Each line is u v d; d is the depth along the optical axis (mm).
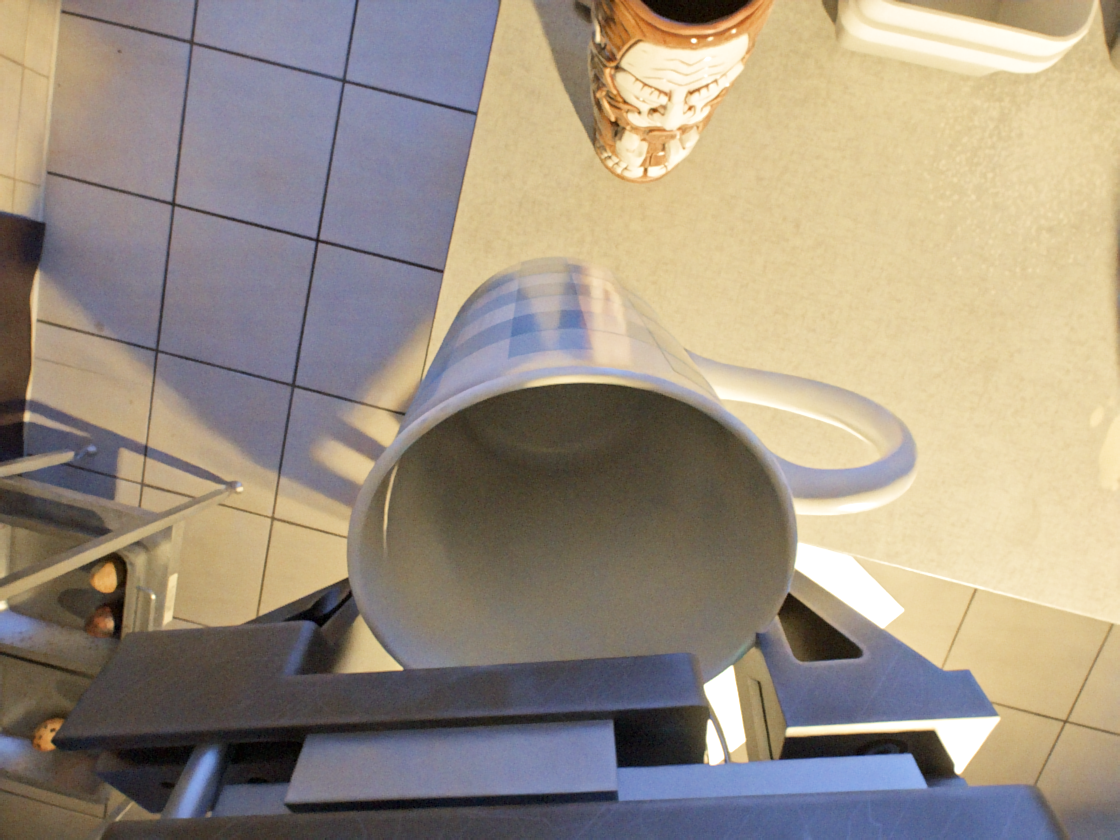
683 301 375
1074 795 1224
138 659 81
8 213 1052
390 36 1021
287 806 66
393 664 111
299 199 1081
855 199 358
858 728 86
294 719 71
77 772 1069
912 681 89
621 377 77
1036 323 366
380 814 61
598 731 67
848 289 368
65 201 1105
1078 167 348
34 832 1388
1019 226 356
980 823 54
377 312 1112
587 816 58
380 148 1056
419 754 68
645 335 104
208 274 1116
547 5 347
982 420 379
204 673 78
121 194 1097
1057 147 347
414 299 1104
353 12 1017
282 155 1068
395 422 1151
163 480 1200
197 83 1052
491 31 1011
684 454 150
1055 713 1190
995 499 388
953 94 345
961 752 91
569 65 353
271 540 1213
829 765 66
